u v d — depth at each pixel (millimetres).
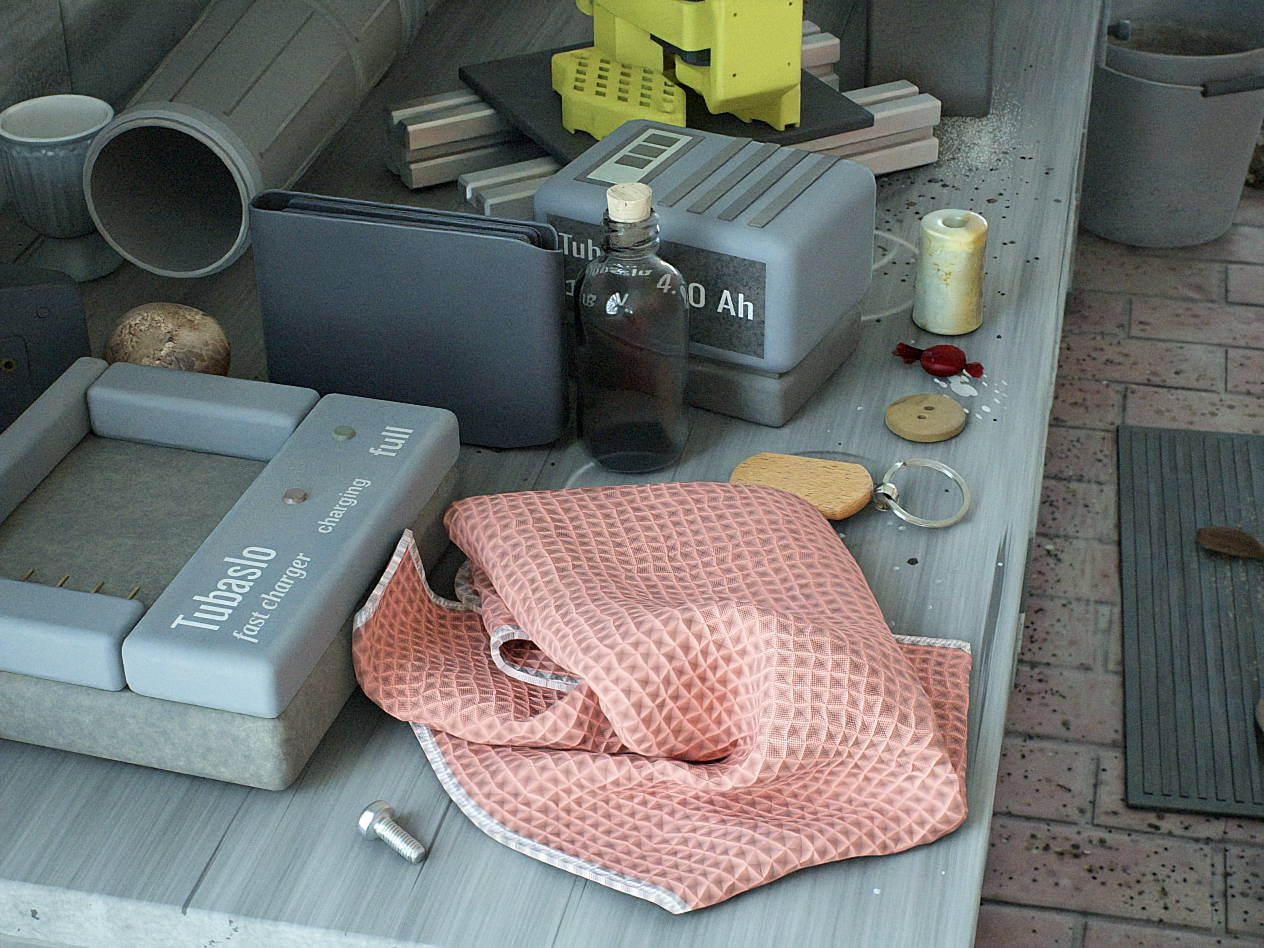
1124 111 2639
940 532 767
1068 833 1842
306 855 632
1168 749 1920
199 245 869
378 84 1004
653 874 614
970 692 692
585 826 637
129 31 1107
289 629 639
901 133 1005
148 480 744
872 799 636
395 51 987
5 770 665
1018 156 1028
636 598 670
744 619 632
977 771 660
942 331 881
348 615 672
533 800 643
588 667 637
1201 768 1898
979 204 985
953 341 881
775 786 641
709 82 919
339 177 1016
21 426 735
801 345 808
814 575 692
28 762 668
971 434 821
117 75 1099
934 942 600
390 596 696
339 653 669
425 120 988
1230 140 2657
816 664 624
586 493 730
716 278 799
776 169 828
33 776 663
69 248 928
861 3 1196
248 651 630
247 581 658
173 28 1159
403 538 690
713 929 606
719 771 631
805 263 792
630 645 634
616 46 977
